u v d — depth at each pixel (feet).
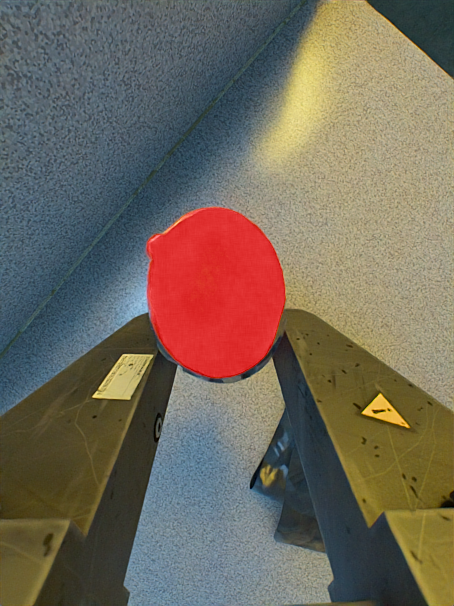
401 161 0.619
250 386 0.633
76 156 0.408
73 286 0.623
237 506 0.641
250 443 0.637
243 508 0.642
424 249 0.626
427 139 0.618
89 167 0.446
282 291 0.190
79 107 0.355
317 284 0.627
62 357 0.627
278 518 0.643
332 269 0.626
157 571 0.645
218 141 0.615
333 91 0.613
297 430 0.227
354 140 0.617
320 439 0.171
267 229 0.622
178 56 0.430
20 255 0.457
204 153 0.616
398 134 0.617
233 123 0.614
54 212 0.453
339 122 0.616
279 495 0.594
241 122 0.614
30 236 0.446
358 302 0.629
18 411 0.175
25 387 0.629
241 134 0.615
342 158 0.618
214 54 0.497
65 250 0.552
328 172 0.619
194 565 0.645
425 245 0.626
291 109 0.614
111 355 0.233
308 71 0.612
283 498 0.595
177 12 0.370
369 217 0.623
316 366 0.216
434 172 0.621
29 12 0.243
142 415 0.191
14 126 0.305
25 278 0.510
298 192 0.620
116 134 0.443
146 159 0.560
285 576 0.648
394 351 0.633
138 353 0.235
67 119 0.353
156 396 0.230
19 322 0.596
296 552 0.646
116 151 0.471
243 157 0.617
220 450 0.637
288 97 0.613
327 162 0.618
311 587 0.649
